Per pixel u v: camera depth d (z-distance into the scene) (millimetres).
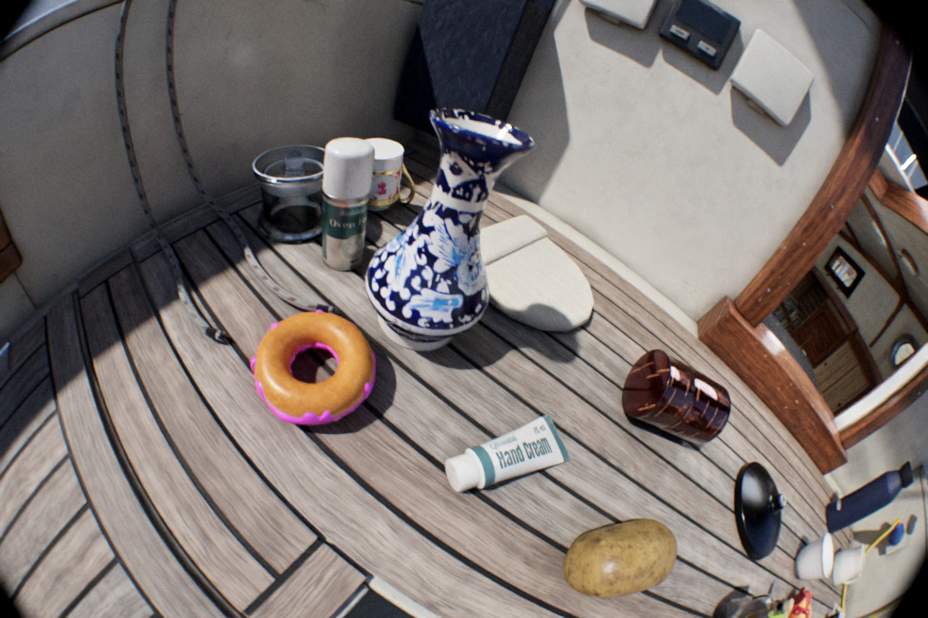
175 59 184
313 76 370
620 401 328
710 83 297
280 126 385
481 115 195
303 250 336
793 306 1562
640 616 166
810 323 1223
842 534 230
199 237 300
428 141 669
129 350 192
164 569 105
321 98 411
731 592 177
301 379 243
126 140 178
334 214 275
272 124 371
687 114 353
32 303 138
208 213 329
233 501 163
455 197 196
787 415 403
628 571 143
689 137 373
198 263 278
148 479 141
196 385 210
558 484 247
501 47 377
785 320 1573
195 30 178
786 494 291
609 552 158
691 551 216
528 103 500
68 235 170
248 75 285
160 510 132
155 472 147
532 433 257
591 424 297
